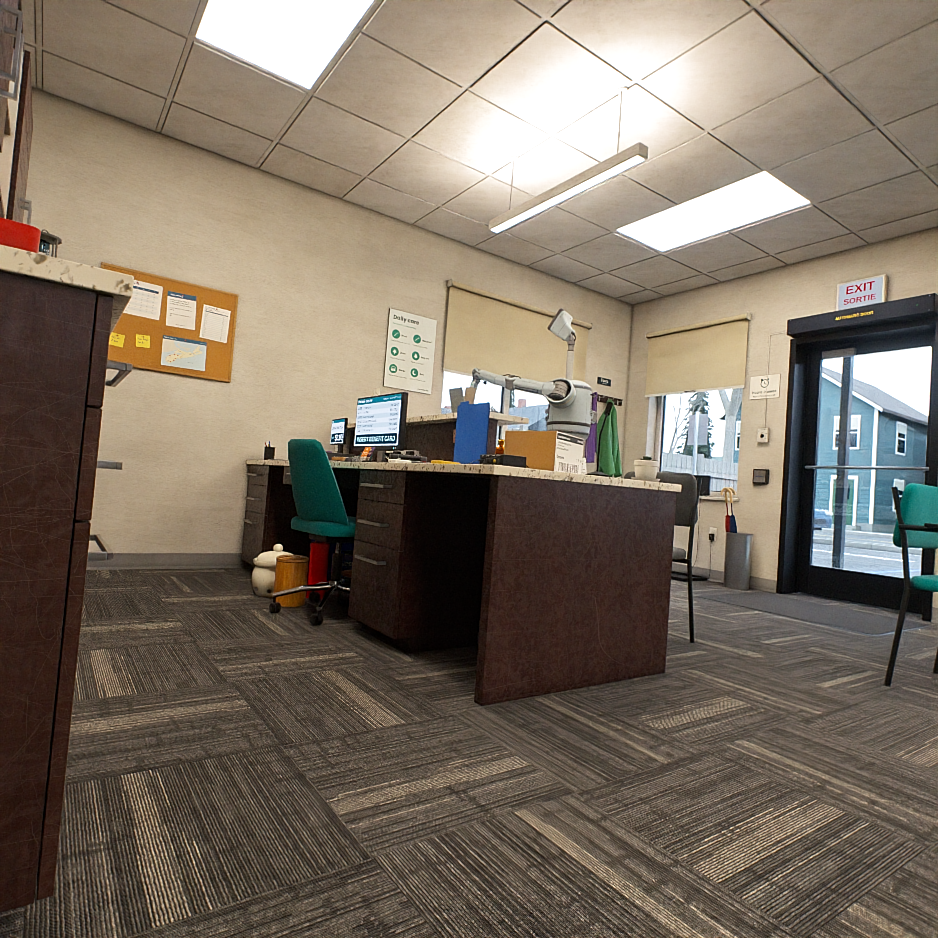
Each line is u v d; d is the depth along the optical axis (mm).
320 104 3372
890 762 1650
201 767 1332
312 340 4393
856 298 4576
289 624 2662
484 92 3164
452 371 5060
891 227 4285
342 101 3330
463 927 908
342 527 2733
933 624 3969
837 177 3705
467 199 4352
